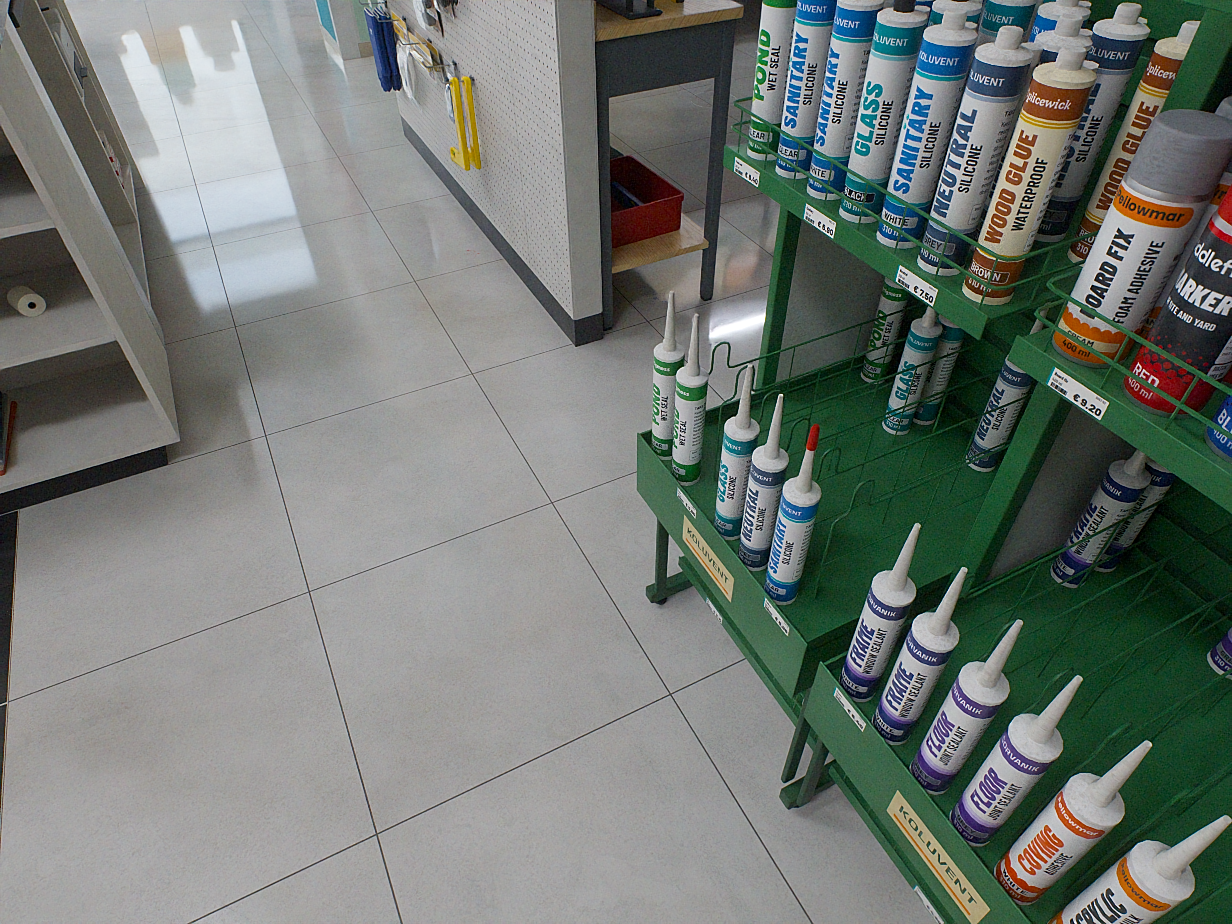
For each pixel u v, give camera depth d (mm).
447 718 1561
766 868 1354
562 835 1397
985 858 889
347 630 1713
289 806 1439
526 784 1464
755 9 5176
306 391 2317
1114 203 651
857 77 874
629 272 2785
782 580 1104
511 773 1479
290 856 1376
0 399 2061
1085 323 702
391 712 1572
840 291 1384
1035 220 738
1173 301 629
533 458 2100
